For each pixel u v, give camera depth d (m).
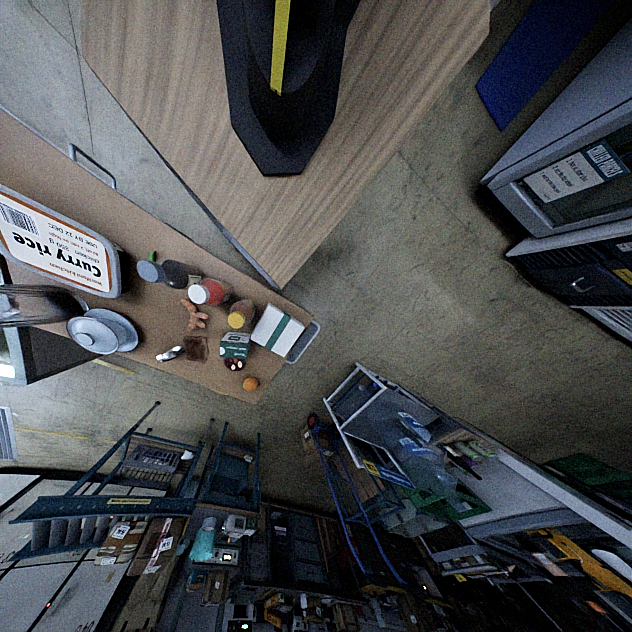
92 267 0.332
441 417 1.319
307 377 1.630
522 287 1.291
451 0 0.296
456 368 1.631
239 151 0.336
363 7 0.290
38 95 0.844
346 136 0.334
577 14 0.834
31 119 0.871
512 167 0.874
